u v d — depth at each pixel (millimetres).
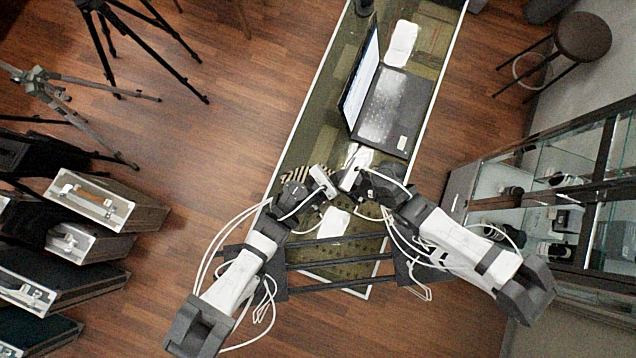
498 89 2025
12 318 1502
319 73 1012
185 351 462
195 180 1852
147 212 1580
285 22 2070
